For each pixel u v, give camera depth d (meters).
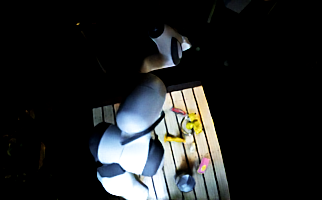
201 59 2.101
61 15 2.378
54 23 2.312
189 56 2.111
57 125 1.108
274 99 1.965
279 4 2.751
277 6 2.718
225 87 1.989
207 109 1.095
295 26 2.534
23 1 2.529
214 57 2.130
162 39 0.539
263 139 1.772
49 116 1.203
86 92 1.896
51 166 1.007
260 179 1.604
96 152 0.369
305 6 2.787
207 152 1.001
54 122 1.111
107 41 2.155
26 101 1.825
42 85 1.911
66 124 1.212
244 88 1.997
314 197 1.528
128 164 0.364
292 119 1.871
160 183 0.930
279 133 1.804
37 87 1.900
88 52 2.091
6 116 1.739
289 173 1.625
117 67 2.019
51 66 2.013
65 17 1.898
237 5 2.300
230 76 2.037
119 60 2.053
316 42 2.430
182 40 0.671
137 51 2.105
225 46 2.208
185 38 0.708
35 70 1.990
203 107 1.099
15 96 1.842
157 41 0.546
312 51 2.344
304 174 1.620
